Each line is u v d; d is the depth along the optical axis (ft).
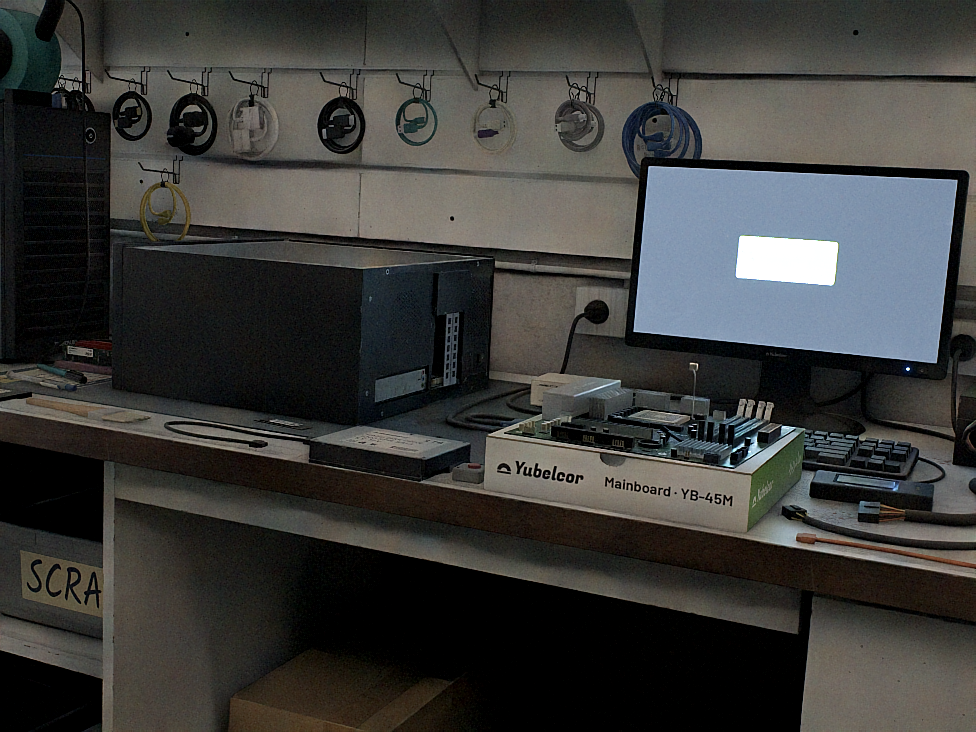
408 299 5.399
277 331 5.250
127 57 7.640
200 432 4.902
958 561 3.633
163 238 7.706
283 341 5.242
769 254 5.611
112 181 7.801
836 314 5.497
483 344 6.157
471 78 6.566
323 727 5.491
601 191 6.410
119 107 7.549
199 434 4.800
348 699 5.716
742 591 4.001
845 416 6.011
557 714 6.860
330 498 4.441
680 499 3.942
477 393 6.077
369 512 4.585
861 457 4.902
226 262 5.324
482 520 4.184
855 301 5.459
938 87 5.656
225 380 5.398
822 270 5.514
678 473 3.936
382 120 6.919
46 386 5.669
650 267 5.853
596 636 6.704
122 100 7.561
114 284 5.607
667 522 3.943
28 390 5.551
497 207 6.675
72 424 4.937
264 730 5.625
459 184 6.758
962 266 5.697
